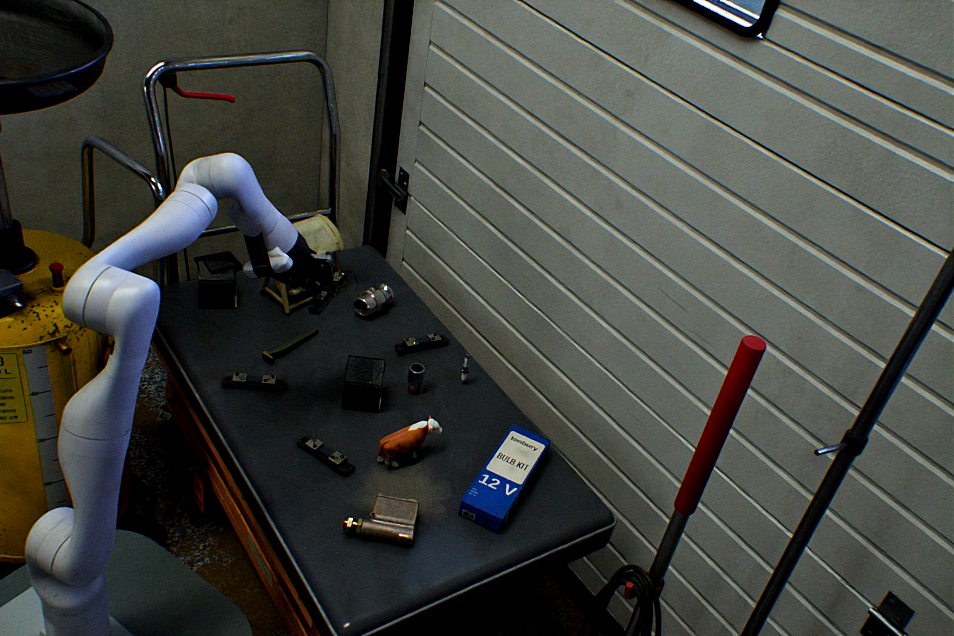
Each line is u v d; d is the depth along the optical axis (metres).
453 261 2.377
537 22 1.904
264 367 1.994
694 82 1.631
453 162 2.264
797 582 1.746
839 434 1.584
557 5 1.847
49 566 1.466
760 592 1.827
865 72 1.388
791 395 1.640
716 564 1.908
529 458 1.845
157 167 2.062
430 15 2.182
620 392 1.994
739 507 1.809
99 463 1.401
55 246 1.830
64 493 1.931
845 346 1.530
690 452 1.874
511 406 2.015
